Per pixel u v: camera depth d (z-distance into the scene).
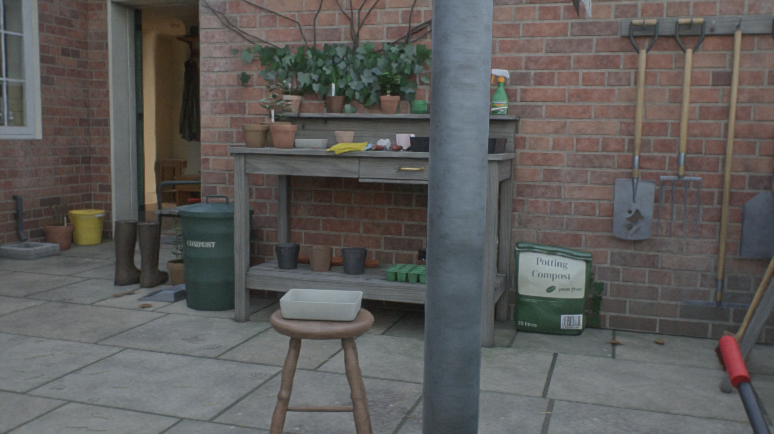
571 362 3.106
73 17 5.973
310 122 3.933
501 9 3.653
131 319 3.674
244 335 3.421
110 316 3.725
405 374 2.908
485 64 0.582
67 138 5.983
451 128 0.580
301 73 3.944
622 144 3.550
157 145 9.474
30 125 5.659
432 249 0.602
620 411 2.559
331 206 4.029
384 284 3.427
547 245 3.533
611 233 3.611
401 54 3.773
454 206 0.587
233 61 4.112
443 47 0.578
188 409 2.507
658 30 3.431
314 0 3.933
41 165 5.725
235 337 3.385
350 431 2.347
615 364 3.091
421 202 3.876
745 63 3.358
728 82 3.385
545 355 3.197
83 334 3.389
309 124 3.935
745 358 2.728
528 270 3.512
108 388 2.694
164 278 4.551
